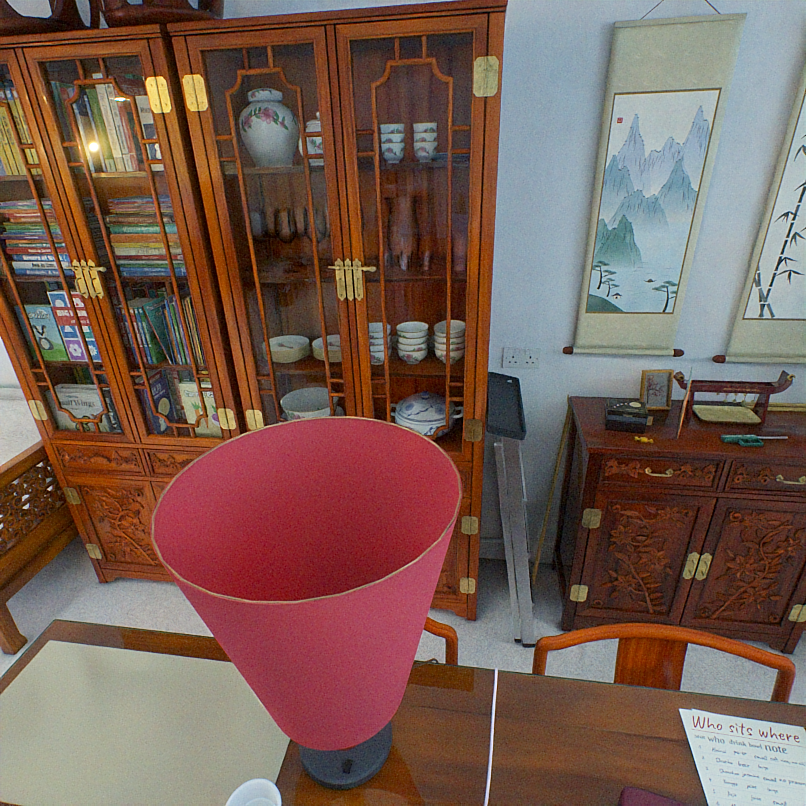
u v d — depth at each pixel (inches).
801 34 57.24
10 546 80.53
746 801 32.18
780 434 67.24
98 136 60.38
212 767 34.89
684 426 69.94
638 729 36.63
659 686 46.15
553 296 74.24
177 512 27.31
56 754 35.98
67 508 90.81
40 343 75.18
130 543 88.70
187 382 75.61
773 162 62.97
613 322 73.74
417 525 32.24
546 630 82.39
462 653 79.08
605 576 76.19
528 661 77.49
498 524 94.20
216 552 30.13
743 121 61.59
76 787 34.03
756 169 63.56
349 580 36.60
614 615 78.89
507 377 78.32
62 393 78.23
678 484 67.33
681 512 69.24
